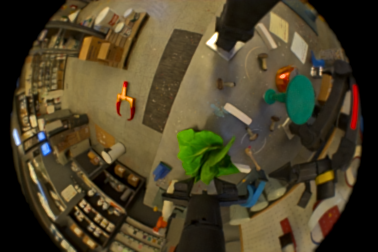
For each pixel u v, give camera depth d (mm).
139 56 1031
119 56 909
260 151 306
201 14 680
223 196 139
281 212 193
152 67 1068
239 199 131
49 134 782
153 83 1136
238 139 308
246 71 227
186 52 924
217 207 109
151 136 1449
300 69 158
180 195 159
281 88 211
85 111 1673
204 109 297
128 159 1810
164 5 653
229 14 63
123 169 1827
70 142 1294
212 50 225
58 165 983
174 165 407
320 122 106
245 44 194
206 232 64
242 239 250
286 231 106
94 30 568
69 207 589
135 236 959
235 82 248
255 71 220
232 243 286
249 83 238
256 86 236
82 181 1247
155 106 1244
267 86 225
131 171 1836
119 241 716
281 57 172
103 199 1181
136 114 1364
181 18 743
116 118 1484
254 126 280
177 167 408
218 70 246
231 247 265
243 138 303
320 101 149
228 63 231
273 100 195
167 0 602
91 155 1633
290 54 152
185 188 165
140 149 1607
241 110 273
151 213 1561
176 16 735
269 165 317
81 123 1534
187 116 316
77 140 1513
